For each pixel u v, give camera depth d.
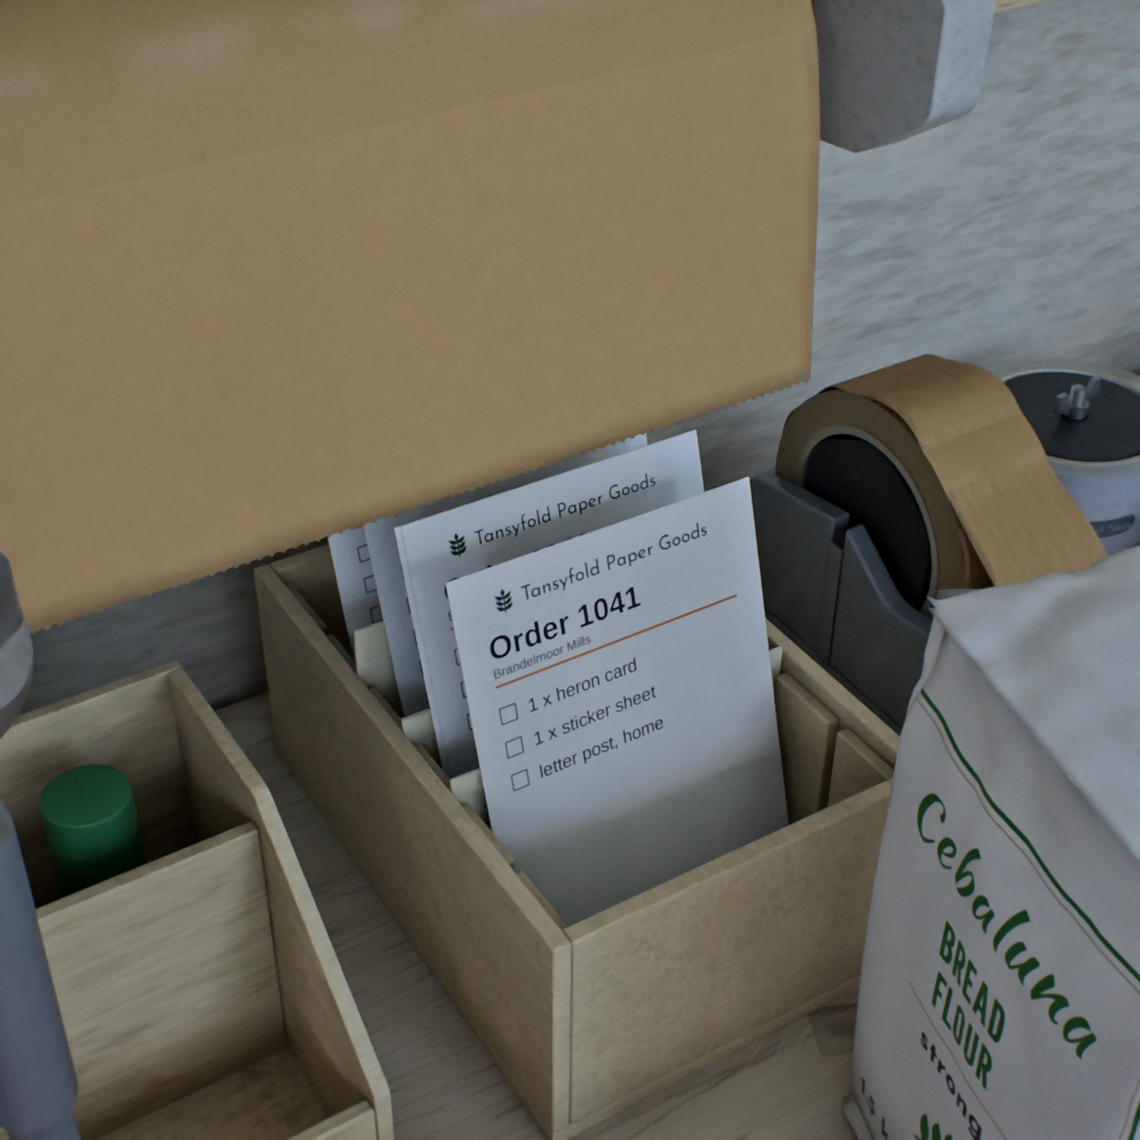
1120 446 0.727
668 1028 0.514
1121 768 0.357
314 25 0.399
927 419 0.615
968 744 0.402
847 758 0.543
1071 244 0.816
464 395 0.446
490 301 0.437
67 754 0.512
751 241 0.474
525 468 0.467
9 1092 0.323
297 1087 0.525
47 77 0.373
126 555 0.415
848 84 0.507
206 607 0.656
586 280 0.450
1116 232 0.829
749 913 0.505
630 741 0.537
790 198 0.474
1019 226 0.790
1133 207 0.826
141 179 0.381
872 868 0.529
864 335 0.772
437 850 0.522
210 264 0.394
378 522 0.542
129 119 0.379
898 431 0.618
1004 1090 0.404
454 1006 0.556
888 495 0.634
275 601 0.589
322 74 0.399
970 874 0.401
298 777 0.634
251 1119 0.516
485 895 0.497
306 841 0.614
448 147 0.415
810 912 0.523
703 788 0.557
